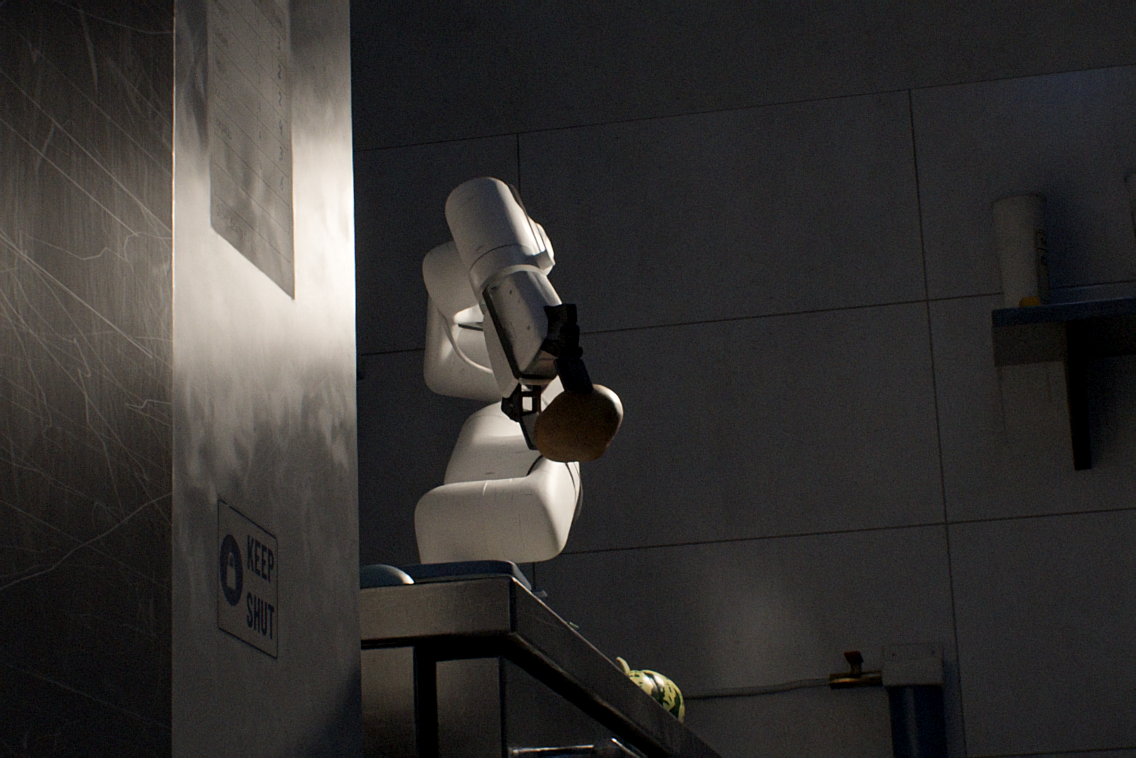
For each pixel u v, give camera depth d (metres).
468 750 1.521
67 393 0.674
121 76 0.741
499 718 1.522
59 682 0.649
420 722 1.524
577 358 2.315
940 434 3.583
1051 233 3.629
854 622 3.537
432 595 1.535
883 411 3.610
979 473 3.557
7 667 0.616
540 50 3.876
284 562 1.272
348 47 1.509
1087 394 3.555
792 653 3.543
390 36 3.936
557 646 1.659
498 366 2.389
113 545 0.699
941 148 3.698
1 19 0.650
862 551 3.561
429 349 2.820
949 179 3.683
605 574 3.630
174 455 1.112
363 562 3.712
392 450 3.750
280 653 1.250
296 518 1.302
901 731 3.404
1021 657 3.475
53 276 0.671
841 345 3.649
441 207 3.839
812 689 3.524
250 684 1.195
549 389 2.841
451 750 1.523
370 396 3.780
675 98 3.808
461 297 2.513
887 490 3.578
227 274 1.217
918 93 3.729
